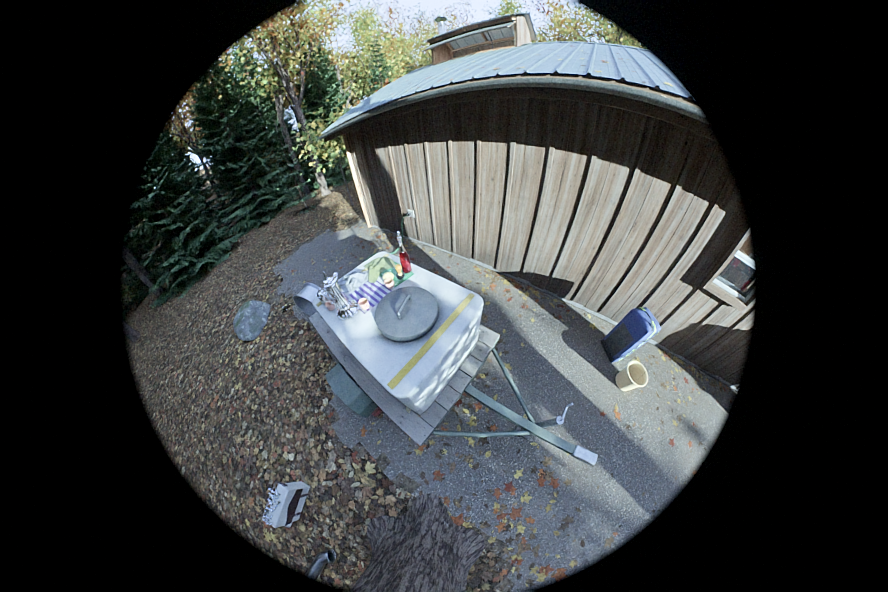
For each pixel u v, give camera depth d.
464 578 0.430
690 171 0.600
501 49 1.739
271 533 0.529
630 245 1.310
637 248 1.269
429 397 1.002
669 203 0.852
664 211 0.920
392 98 1.570
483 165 1.878
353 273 1.302
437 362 0.831
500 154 1.676
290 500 0.714
